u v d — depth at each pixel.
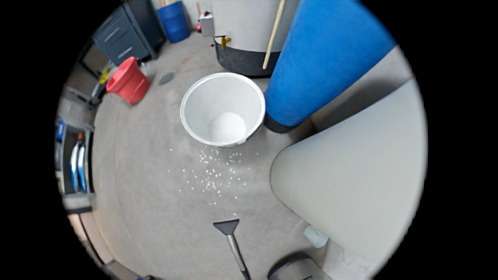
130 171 0.499
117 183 0.464
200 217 0.489
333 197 0.130
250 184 0.540
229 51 0.448
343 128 0.162
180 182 0.520
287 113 0.396
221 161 0.554
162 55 0.721
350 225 0.077
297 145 0.386
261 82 0.665
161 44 0.784
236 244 0.464
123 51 0.346
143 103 0.599
